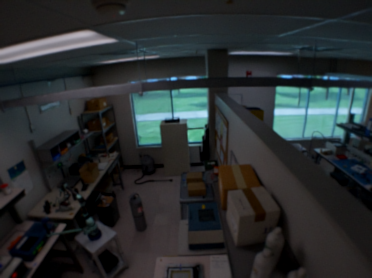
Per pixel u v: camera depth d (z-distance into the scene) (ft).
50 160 8.449
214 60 8.850
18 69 7.063
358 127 10.765
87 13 2.137
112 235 7.313
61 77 9.991
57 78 9.591
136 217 10.071
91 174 10.699
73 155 11.784
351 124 11.394
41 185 8.669
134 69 14.341
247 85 5.321
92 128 13.442
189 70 14.383
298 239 2.118
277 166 2.766
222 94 8.682
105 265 7.520
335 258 1.449
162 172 16.629
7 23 1.873
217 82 5.305
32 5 1.549
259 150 3.544
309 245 1.876
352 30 3.276
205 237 5.777
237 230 2.550
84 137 11.678
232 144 5.965
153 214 11.784
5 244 5.842
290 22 3.106
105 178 15.412
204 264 5.348
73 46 4.237
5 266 4.523
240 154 5.016
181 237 6.570
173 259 5.571
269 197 2.730
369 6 1.875
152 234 10.247
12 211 6.633
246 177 3.526
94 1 1.691
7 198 5.767
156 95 15.053
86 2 1.784
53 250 8.433
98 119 13.813
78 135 11.031
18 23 1.963
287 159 2.600
